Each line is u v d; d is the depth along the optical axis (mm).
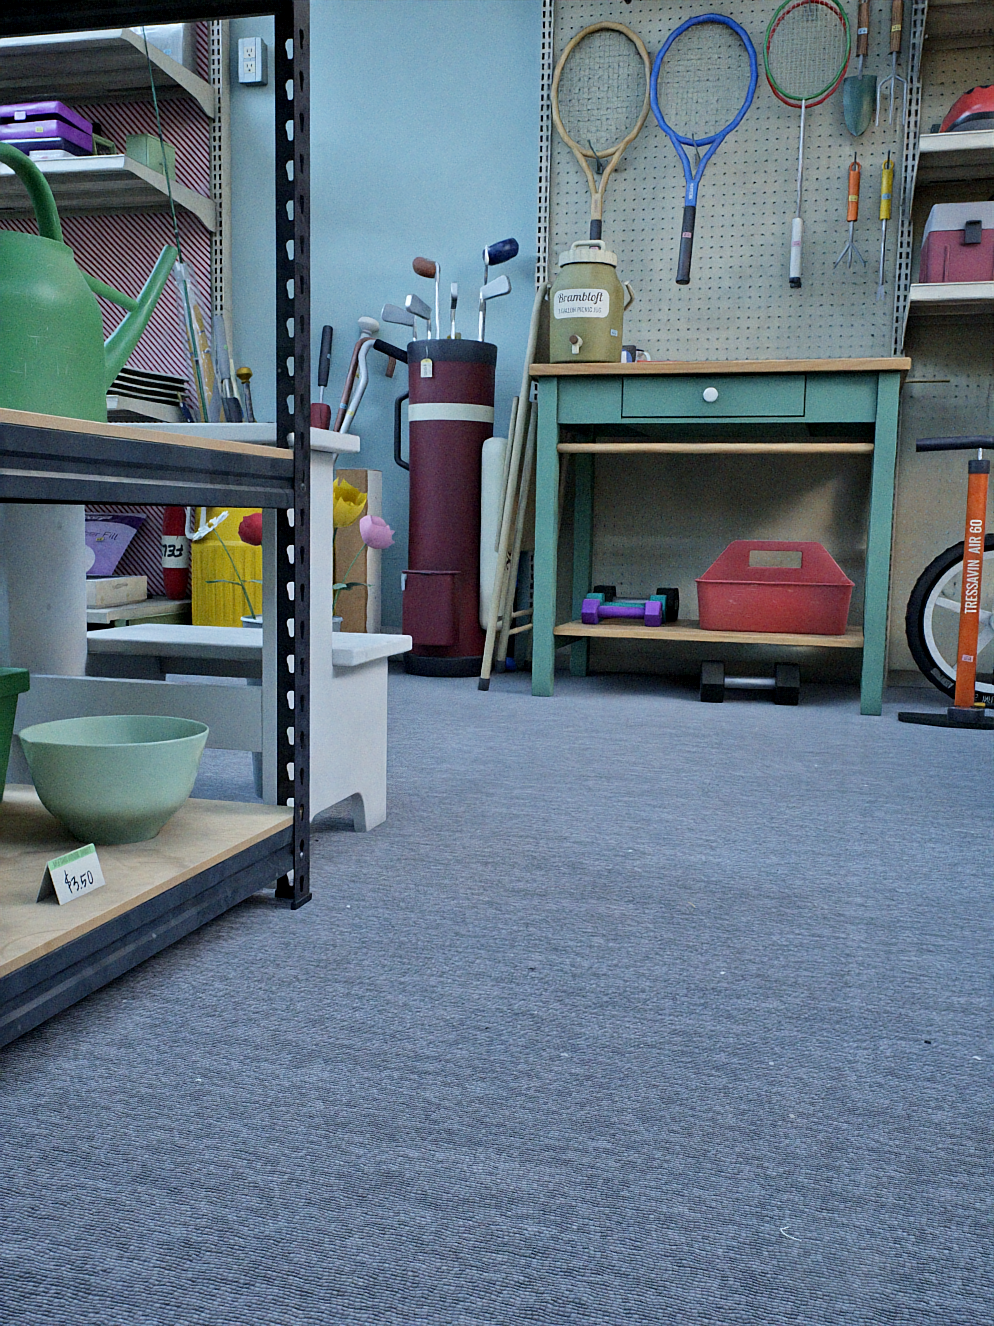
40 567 1473
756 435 3121
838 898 1375
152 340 3649
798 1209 749
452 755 2167
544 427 2856
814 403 2704
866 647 2717
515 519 3078
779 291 3179
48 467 875
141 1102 868
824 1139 834
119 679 1399
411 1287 665
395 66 3434
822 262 3145
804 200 3142
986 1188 778
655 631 2862
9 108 3251
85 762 1104
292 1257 690
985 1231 731
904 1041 996
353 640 1591
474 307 3444
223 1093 883
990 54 2999
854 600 3206
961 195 3046
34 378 985
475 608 3259
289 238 1261
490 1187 765
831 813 1784
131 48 3220
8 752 1305
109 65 3356
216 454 1095
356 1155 800
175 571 3566
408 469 3324
